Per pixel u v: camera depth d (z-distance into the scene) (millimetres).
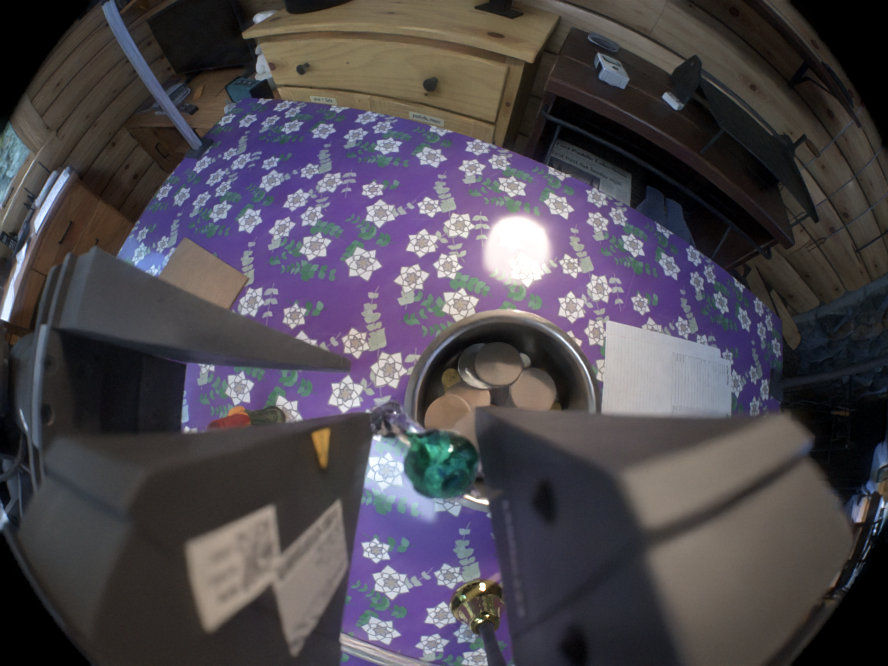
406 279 403
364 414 97
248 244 410
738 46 267
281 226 420
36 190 414
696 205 759
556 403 332
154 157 1079
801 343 854
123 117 770
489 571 310
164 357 93
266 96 715
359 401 360
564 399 337
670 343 397
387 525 322
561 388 342
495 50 401
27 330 355
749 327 415
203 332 69
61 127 397
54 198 426
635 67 448
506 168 464
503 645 276
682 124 393
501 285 407
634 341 394
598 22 457
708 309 418
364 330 383
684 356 392
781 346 411
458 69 478
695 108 428
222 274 392
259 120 492
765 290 695
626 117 390
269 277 397
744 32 214
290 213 426
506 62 441
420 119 648
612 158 860
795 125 309
